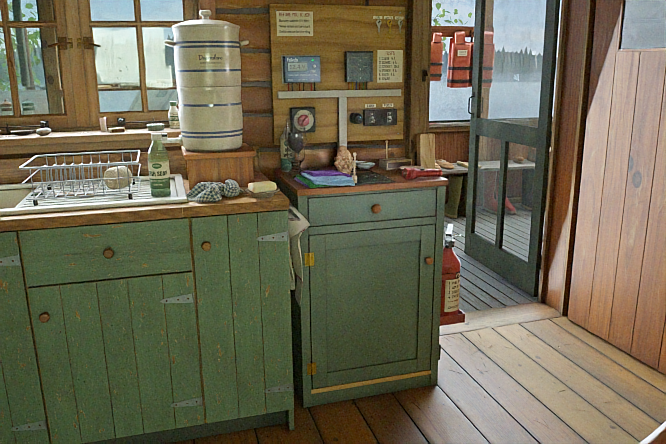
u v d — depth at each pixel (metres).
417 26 2.475
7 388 1.811
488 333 2.943
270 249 1.952
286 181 2.238
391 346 2.363
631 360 2.644
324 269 2.190
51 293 1.782
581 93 2.847
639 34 2.863
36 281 1.761
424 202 2.244
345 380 2.331
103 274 1.814
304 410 2.291
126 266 1.829
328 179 2.104
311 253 2.158
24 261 1.738
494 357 2.697
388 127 2.577
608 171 2.704
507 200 5.386
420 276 2.316
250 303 1.977
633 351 2.649
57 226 1.732
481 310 3.221
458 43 5.064
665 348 2.476
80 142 2.236
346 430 2.161
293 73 2.368
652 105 2.433
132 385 1.926
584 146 2.839
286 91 2.398
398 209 2.219
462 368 2.608
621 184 2.636
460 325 3.031
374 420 2.222
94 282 1.812
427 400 2.352
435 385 2.462
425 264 2.310
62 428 1.892
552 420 2.204
